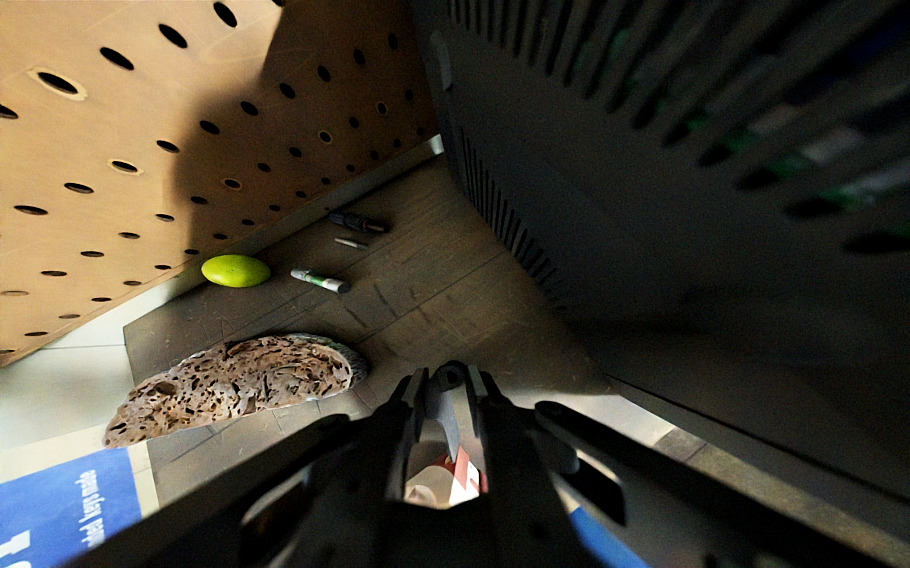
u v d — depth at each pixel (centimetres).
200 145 9.8
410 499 9.2
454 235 16.0
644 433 10.0
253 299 16.1
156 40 7.2
